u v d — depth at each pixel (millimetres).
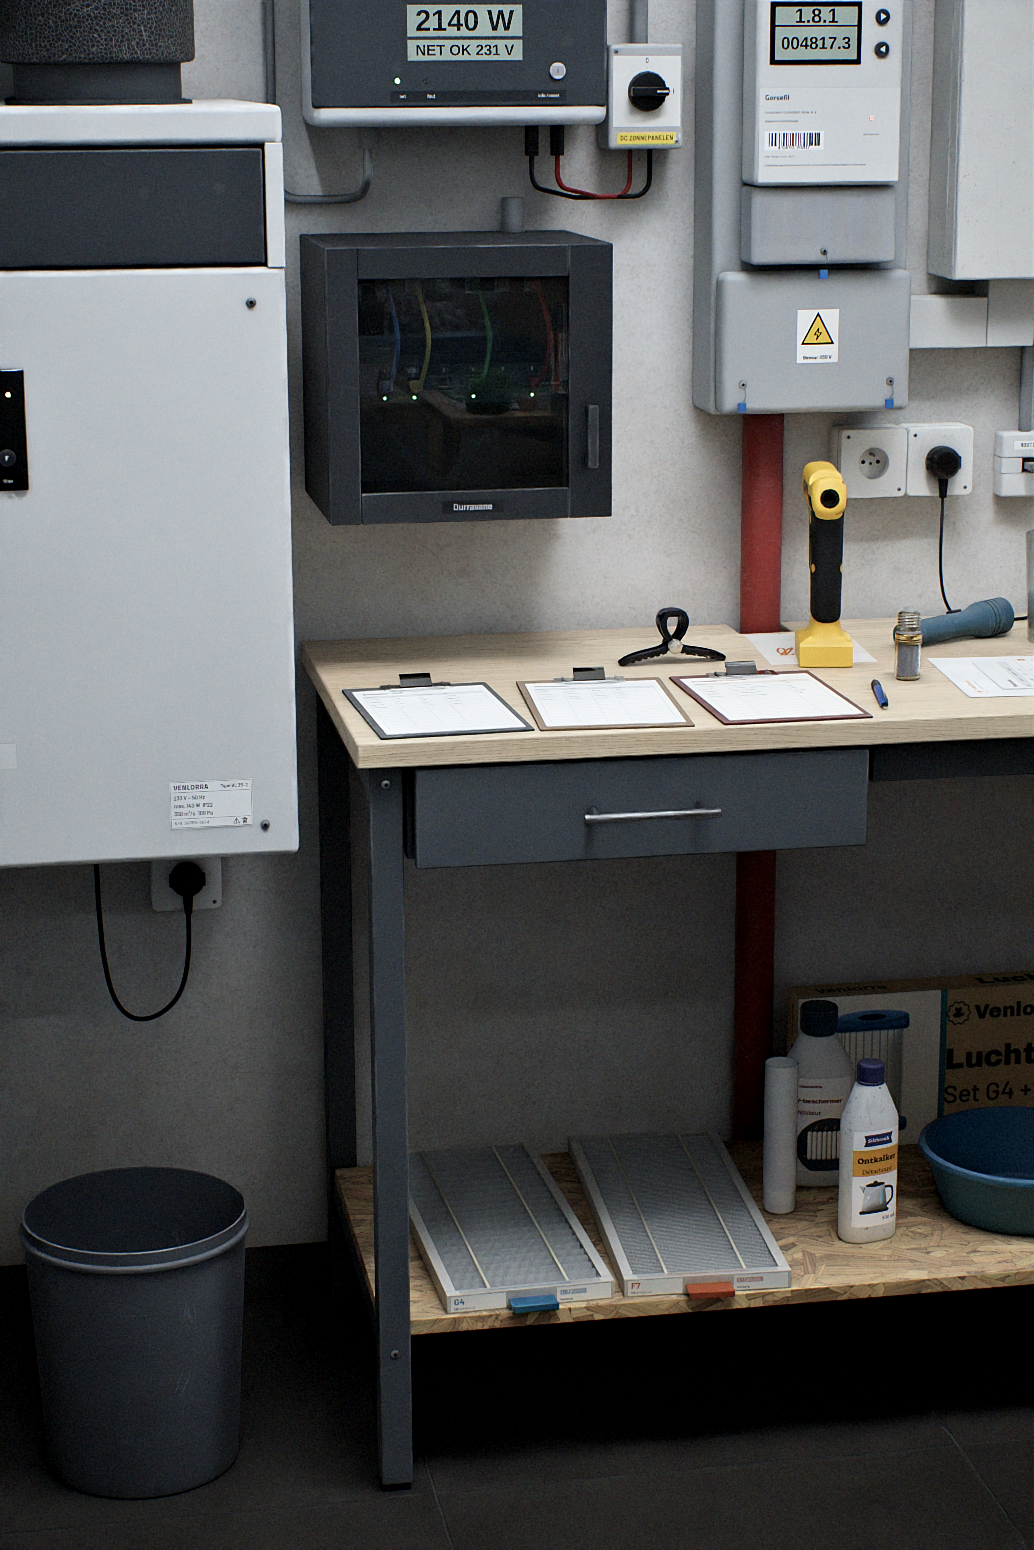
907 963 3692
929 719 3018
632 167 3384
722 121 3290
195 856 2928
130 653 2865
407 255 3093
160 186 2762
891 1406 3338
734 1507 3106
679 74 3298
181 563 2852
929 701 3092
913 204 3455
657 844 3001
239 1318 3168
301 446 3393
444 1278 3162
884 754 3045
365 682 3202
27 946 3479
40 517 2817
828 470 3281
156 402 2810
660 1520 3079
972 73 3316
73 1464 3140
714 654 3298
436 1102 3622
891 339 3351
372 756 2919
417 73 3164
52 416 2796
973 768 3067
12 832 2887
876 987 3572
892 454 3475
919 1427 3286
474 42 3167
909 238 3464
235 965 3532
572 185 3377
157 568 2849
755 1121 3631
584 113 3210
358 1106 3605
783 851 3625
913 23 3402
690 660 3311
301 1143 3603
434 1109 3624
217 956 3525
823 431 3503
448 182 3350
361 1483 3163
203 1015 3540
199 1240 3278
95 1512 3103
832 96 3239
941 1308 3600
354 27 3140
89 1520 3086
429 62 3164
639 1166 3490
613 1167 3487
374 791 2949
